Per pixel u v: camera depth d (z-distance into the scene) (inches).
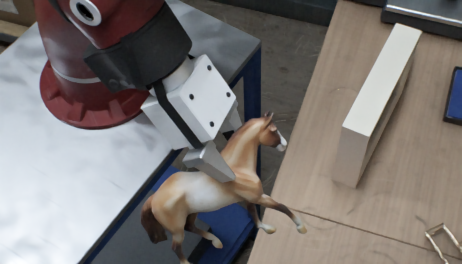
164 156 41.43
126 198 39.94
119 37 24.02
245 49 45.89
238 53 45.72
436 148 41.59
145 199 68.55
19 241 38.75
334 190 40.28
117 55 24.55
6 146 42.36
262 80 88.53
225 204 29.07
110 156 41.61
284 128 84.20
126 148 41.88
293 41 91.99
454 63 45.13
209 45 46.22
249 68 48.06
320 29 92.95
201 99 26.04
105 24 23.68
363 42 46.50
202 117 25.82
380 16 46.85
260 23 94.06
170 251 65.30
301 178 40.82
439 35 46.51
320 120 43.10
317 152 41.79
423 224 38.85
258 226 30.89
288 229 39.01
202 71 26.52
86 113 43.01
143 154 41.58
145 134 42.39
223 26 47.13
